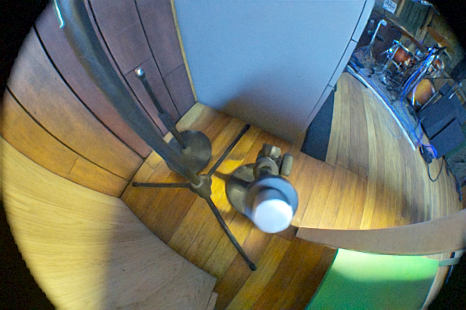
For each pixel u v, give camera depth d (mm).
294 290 341
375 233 137
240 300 327
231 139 646
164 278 225
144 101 442
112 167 410
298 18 219
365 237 154
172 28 355
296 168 586
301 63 322
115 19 164
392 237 99
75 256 77
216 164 505
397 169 582
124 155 453
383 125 761
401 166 592
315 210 499
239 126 682
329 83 325
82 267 73
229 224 481
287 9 211
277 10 223
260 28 287
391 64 1604
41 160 112
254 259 414
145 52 331
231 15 279
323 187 545
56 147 164
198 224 470
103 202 331
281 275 379
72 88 166
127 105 109
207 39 384
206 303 206
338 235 231
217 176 562
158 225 453
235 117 707
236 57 407
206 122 690
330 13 169
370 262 202
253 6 235
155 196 508
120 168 452
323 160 600
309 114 456
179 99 620
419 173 559
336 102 818
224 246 435
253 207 54
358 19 145
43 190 88
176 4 276
